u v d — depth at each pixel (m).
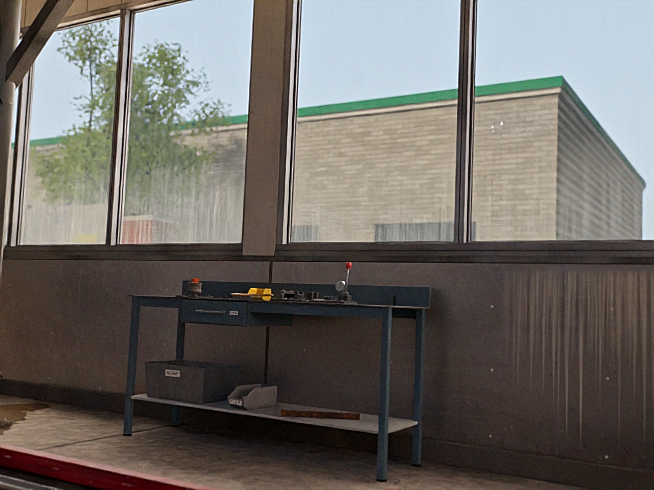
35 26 4.826
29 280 6.252
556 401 3.922
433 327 4.321
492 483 3.769
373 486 3.598
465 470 4.042
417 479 3.783
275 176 5.007
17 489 2.932
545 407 3.948
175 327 5.359
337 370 4.628
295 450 4.383
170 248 5.460
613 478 3.698
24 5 6.635
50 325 6.062
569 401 3.888
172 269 5.426
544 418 3.946
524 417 4.001
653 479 3.605
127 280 5.655
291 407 4.443
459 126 4.358
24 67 4.944
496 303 4.139
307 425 4.645
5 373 6.300
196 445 4.413
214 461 4.002
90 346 5.797
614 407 3.772
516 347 4.058
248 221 5.091
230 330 5.096
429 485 3.668
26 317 6.227
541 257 4.031
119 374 5.606
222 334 5.129
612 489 3.695
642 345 3.731
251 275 5.046
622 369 3.769
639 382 3.722
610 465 3.729
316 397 4.689
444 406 4.241
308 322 4.772
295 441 4.663
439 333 4.298
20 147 6.523
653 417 3.675
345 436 4.498
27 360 6.169
